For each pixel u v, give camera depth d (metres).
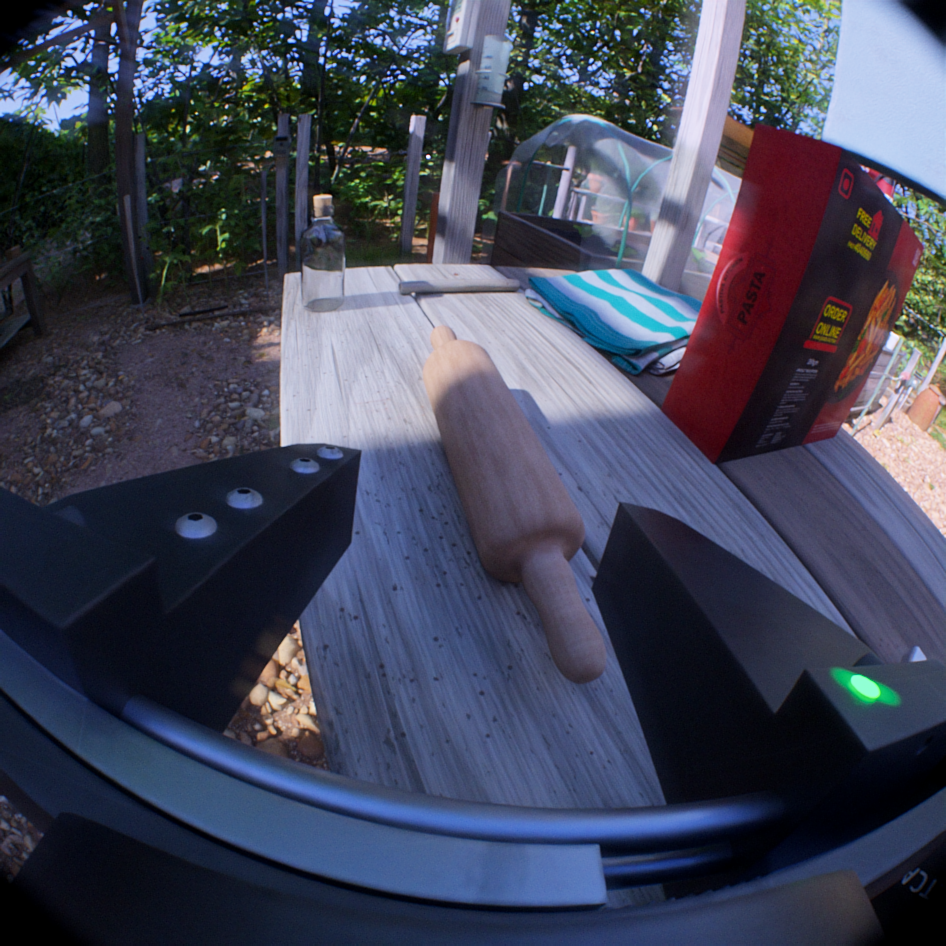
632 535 0.090
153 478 0.060
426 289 0.399
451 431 0.195
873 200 0.144
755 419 0.240
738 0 0.338
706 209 3.227
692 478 0.242
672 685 0.057
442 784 0.110
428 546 0.181
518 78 4.486
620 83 3.847
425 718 0.126
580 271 0.875
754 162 0.171
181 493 0.058
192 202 2.565
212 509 0.056
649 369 0.343
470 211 0.730
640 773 0.116
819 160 0.133
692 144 0.573
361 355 0.297
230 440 1.306
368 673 0.135
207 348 1.754
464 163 0.659
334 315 0.346
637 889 0.083
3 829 0.243
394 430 0.237
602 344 0.358
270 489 0.068
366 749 0.115
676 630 0.061
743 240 0.199
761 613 0.056
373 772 0.109
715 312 0.233
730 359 0.230
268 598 0.059
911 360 1.904
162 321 1.943
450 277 0.458
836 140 0.330
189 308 2.114
